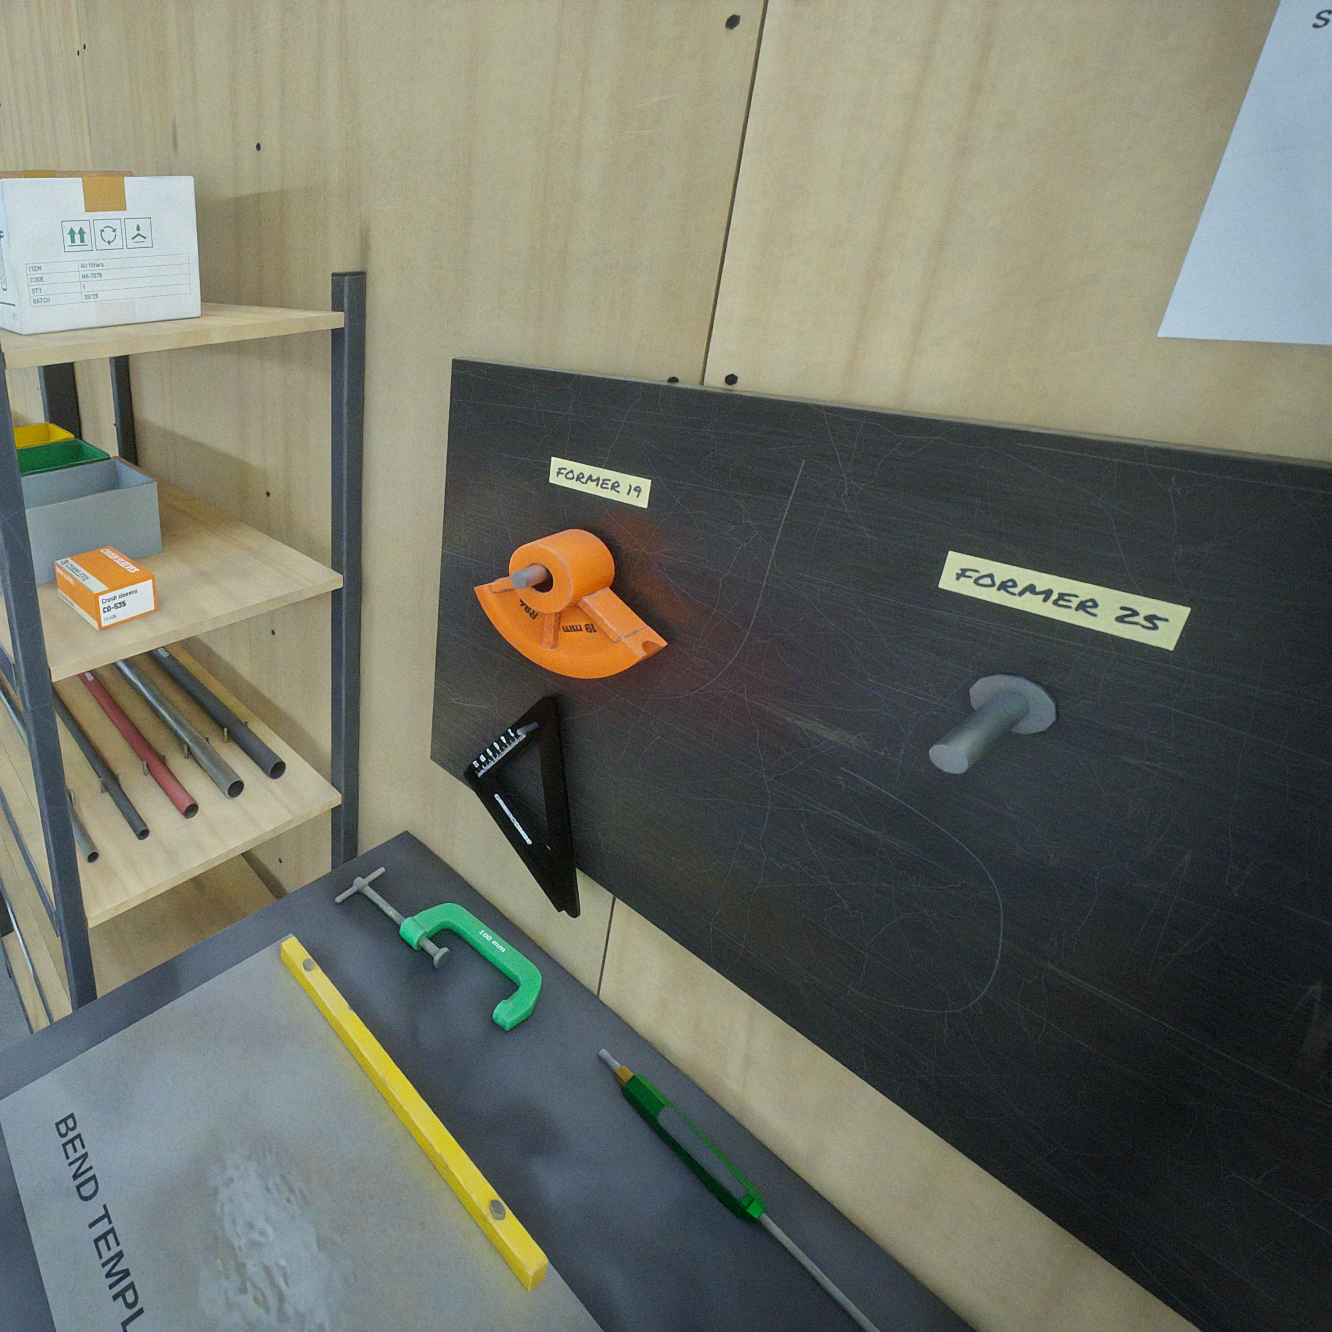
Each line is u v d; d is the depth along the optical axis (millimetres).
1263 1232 388
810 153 474
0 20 1755
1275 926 363
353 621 993
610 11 561
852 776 510
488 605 705
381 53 764
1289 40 320
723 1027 658
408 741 968
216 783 1106
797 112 475
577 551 613
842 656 500
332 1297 563
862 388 476
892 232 447
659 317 577
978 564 430
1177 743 378
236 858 1453
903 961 506
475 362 717
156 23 1139
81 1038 765
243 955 844
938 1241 543
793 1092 615
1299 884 354
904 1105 525
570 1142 654
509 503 717
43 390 1814
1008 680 426
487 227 696
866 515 471
